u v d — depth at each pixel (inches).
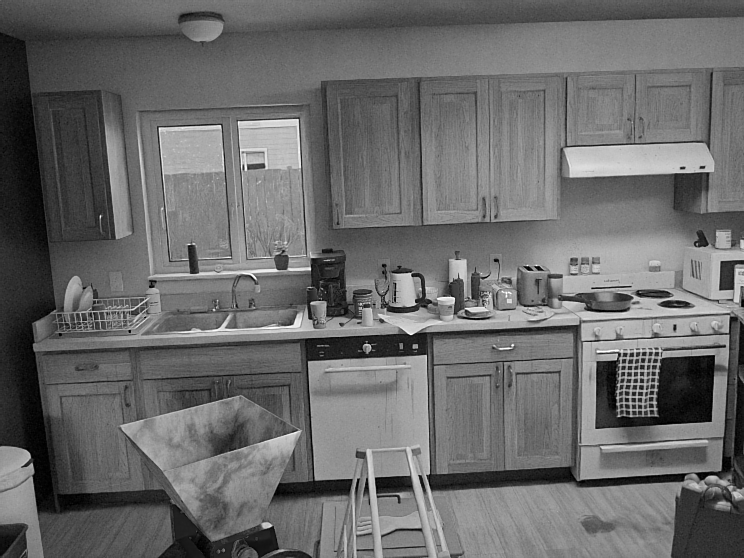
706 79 139.71
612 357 134.61
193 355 133.01
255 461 92.30
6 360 131.00
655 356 132.33
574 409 138.90
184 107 148.47
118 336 133.83
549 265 157.61
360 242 154.95
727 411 139.52
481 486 142.56
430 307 142.12
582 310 139.71
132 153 149.64
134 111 148.18
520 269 147.31
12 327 134.01
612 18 146.89
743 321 119.73
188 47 146.43
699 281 146.61
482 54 149.16
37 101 134.36
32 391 141.16
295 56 147.65
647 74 138.30
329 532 86.08
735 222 157.71
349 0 120.83
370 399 136.20
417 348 134.68
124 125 148.58
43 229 150.02
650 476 143.57
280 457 94.73
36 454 141.50
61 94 135.08
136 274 154.09
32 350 142.08
